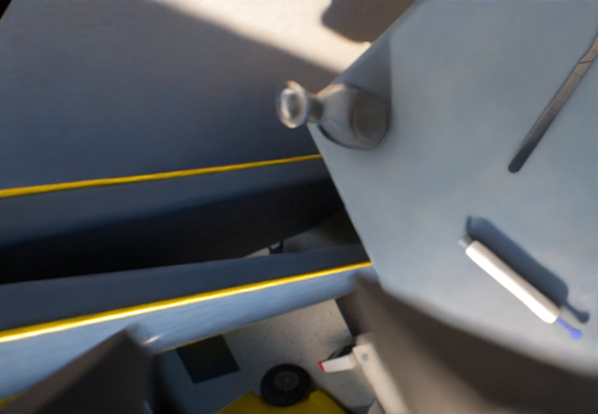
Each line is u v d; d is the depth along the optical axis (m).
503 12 0.253
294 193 0.489
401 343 0.054
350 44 0.467
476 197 0.303
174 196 0.307
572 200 0.267
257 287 0.347
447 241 0.329
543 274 0.295
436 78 0.289
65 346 0.290
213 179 0.344
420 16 0.281
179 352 1.952
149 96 0.405
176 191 0.310
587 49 0.235
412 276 0.360
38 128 0.386
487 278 0.320
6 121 0.358
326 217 1.074
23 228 0.224
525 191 0.282
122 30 0.318
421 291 0.360
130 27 0.318
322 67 0.488
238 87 0.453
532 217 0.285
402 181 0.333
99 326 0.259
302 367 1.428
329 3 0.385
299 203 0.587
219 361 1.759
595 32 0.231
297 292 0.534
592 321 0.286
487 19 0.259
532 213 0.284
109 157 0.483
